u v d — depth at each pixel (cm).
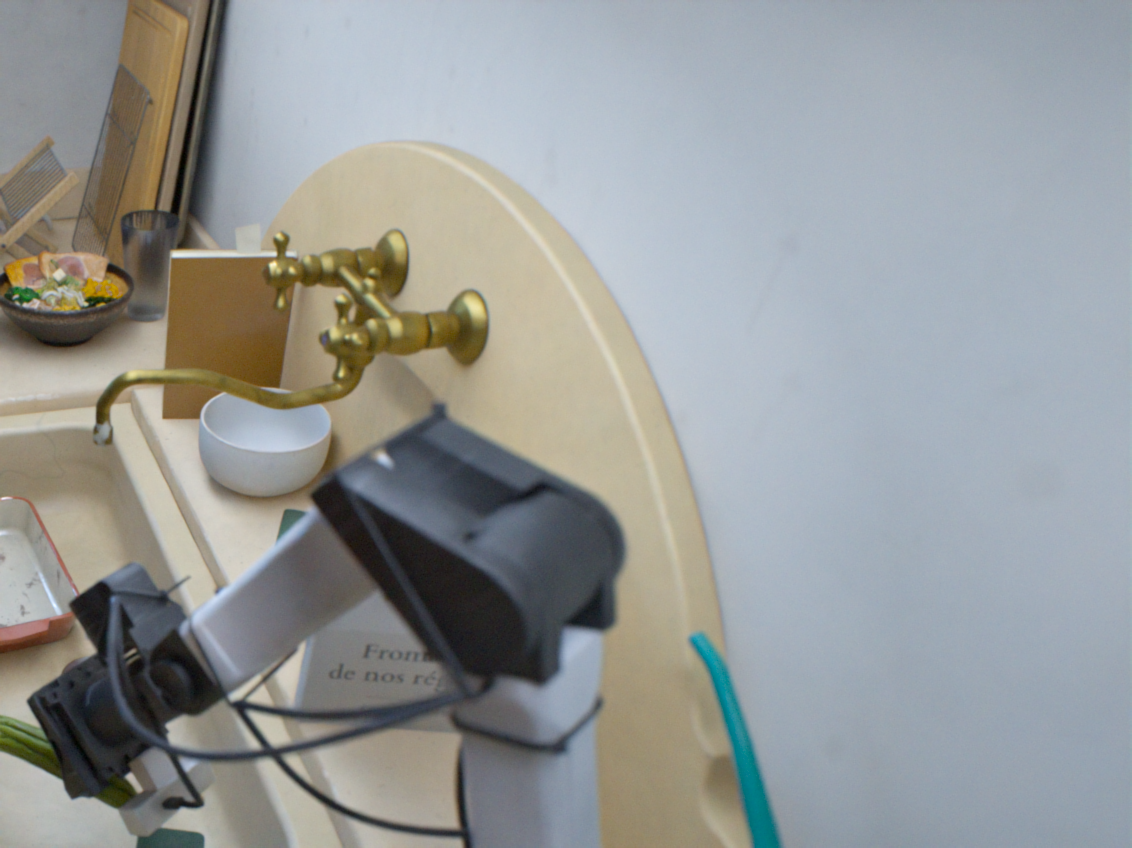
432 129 90.5
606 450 69.1
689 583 64.2
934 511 50.1
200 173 157.5
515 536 43.9
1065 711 45.5
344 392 93.9
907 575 52.0
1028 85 43.6
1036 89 43.3
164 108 143.9
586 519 45.2
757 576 61.4
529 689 44.9
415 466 50.4
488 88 81.5
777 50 55.3
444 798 80.0
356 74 103.1
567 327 71.4
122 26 170.2
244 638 60.7
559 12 72.1
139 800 79.4
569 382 72.0
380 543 45.9
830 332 54.4
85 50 171.7
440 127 89.1
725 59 58.7
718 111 59.7
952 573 49.7
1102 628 43.6
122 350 145.6
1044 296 44.1
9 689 113.6
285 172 124.5
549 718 45.7
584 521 45.1
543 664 43.6
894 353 51.1
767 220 57.4
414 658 80.2
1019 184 44.4
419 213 89.1
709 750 63.6
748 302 59.4
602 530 45.3
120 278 148.4
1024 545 46.2
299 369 121.0
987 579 48.1
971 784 50.1
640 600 67.8
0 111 175.8
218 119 145.9
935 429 49.5
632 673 69.5
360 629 78.8
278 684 90.9
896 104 49.3
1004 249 45.4
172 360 122.0
